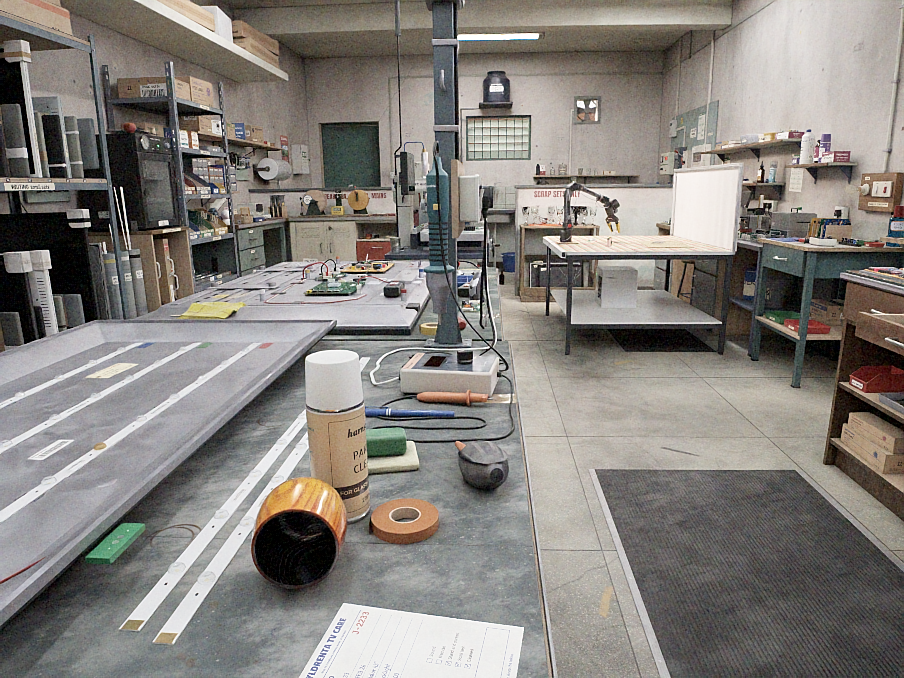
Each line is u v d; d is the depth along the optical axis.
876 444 2.165
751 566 1.792
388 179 8.486
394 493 0.672
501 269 8.603
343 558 0.553
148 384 0.993
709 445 2.660
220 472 0.726
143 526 0.535
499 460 0.654
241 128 5.575
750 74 5.262
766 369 3.758
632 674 1.399
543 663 0.425
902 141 3.278
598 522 2.059
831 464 2.443
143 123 3.977
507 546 0.569
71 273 2.942
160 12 3.635
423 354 1.065
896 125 3.325
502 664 0.424
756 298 3.949
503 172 8.384
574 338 4.602
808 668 1.394
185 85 4.107
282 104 7.325
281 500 0.499
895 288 1.967
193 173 4.464
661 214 6.174
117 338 1.296
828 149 3.879
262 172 6.454
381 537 0.581
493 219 8.089
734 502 2.165
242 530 0.597
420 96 8.194
